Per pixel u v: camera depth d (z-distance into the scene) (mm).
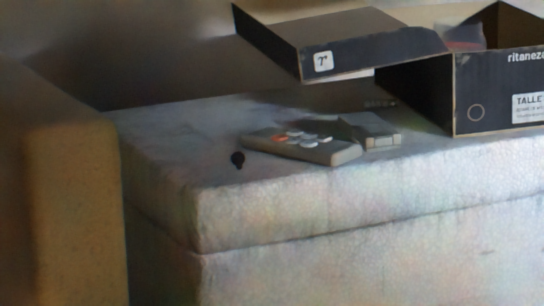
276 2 2140
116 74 2329
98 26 2301
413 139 1953
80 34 2289
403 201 1888
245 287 1808
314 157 1850
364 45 1882
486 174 1940
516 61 1967
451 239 1934
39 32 2257
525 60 1971
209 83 2411
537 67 1980
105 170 1646
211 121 2033
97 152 1637
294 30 2097
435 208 1914
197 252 1775
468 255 1952
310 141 1872
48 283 1640
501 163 1948
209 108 2097
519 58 1967
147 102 2364
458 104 1950
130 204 1962
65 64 2286
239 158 1837
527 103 1986
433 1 2592
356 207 1858
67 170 1625
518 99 1980
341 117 1968
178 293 1839
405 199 1889
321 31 2078
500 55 1957
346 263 1868
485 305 1983
